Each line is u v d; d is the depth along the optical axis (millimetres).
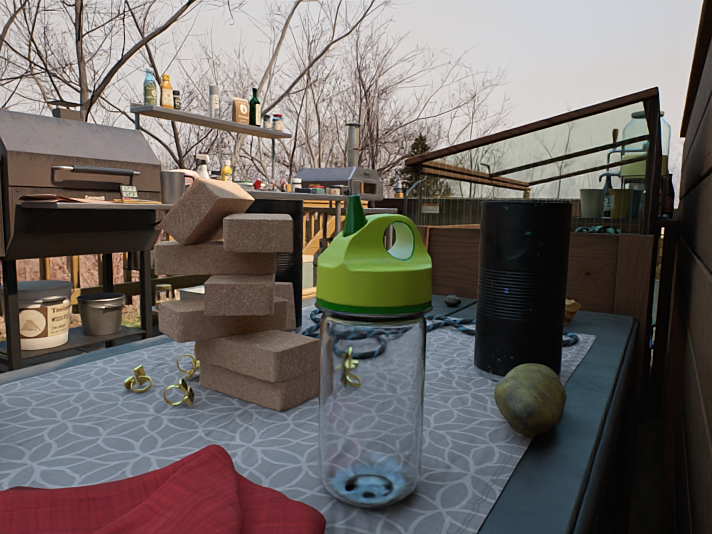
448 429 449
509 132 1095
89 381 548
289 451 403
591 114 1022
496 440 429
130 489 322
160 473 327
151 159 2352
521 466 389
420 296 309
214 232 560
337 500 336
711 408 509
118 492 320
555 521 320
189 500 282
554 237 549
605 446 442
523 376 449
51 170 1955
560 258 557
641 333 999
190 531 259
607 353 706
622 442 946
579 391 554
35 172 1905
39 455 387
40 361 2651
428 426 454
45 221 1956
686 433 793
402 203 5318
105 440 414
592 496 363
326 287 312
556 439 436
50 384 537
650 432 1936
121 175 2141
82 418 455
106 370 586
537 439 435
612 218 2106
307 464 383
